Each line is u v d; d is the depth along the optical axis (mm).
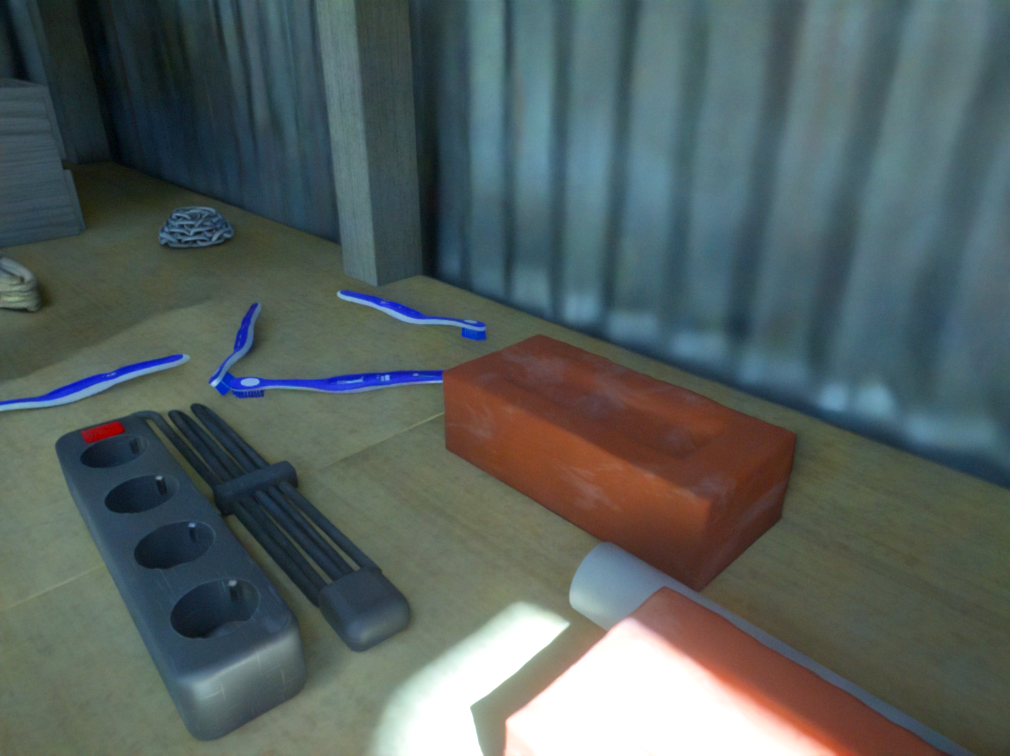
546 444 450
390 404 598
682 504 386
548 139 779
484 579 414
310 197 1144
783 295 636
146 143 1570
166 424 554
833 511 470
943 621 385
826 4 536
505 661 361
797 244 615
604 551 375
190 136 1407
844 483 498
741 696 270
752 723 265
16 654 365
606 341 787
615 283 760
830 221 595
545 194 807
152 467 440
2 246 991
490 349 695
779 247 620
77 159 1530
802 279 626
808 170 587
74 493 446
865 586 408
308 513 451
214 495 465
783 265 625
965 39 491
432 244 961
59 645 370
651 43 646
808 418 577
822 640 373
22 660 362
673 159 680
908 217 548
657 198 703
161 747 319
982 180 499
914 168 533
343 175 829
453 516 465
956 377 554
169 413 558
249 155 1264
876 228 558
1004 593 404
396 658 363
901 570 420
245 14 1118
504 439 479
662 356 757
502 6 767
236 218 1137
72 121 1501
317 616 388
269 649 320
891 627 381
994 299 523
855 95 551
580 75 709
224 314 776
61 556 431
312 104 1073
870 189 552
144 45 1431
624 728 255
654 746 257
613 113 711
